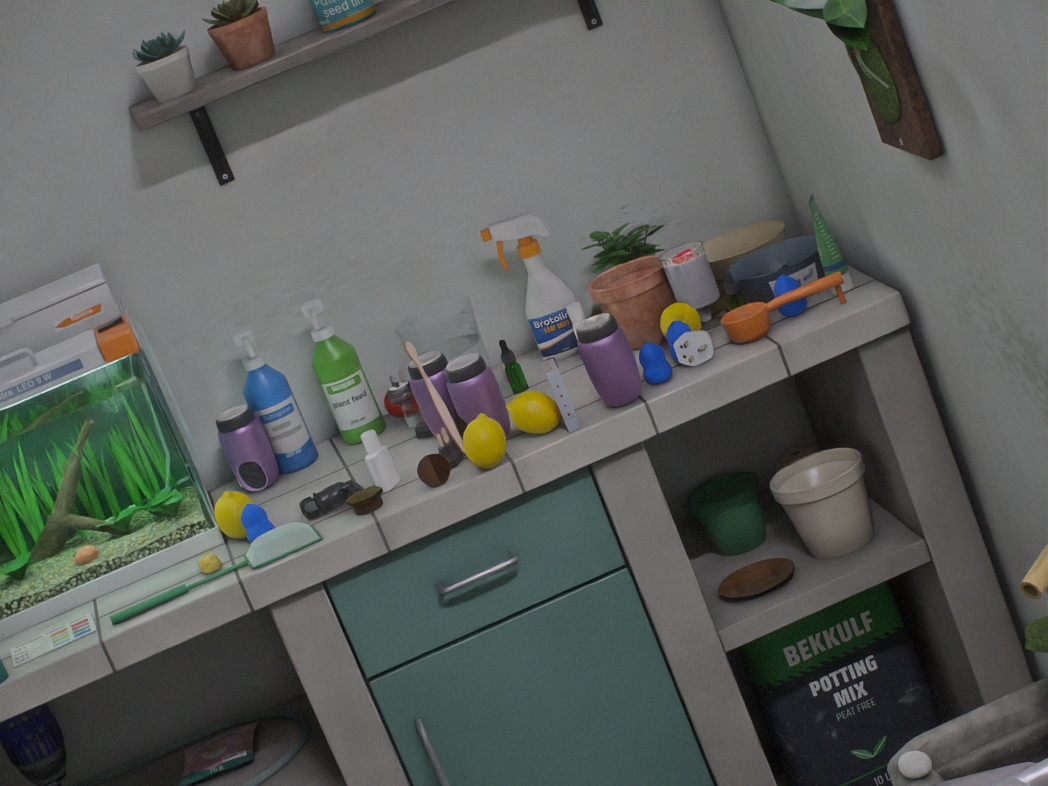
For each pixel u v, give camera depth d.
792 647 3.932
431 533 3.593
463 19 3.952
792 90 3.814
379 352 4.038
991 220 3.168
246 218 3.953
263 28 3.774
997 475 3.622
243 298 3.978
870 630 3.952
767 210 4.110
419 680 3.662
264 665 4.111
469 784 3.710
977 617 3.802
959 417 3.685
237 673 4.105
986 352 3.423
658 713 3.743
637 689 3.729
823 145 3.776
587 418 3.643
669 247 4.092
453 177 4.001
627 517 3.664
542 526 3.649
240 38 3.759
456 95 3.975
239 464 3.884
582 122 4.022
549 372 3.588
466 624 3.658
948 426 3.763
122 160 3.898
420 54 3.951
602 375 3.605
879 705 3.980
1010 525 3.666
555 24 3.981
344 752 3.657
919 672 3.992
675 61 4.030
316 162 3.955
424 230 4.010
